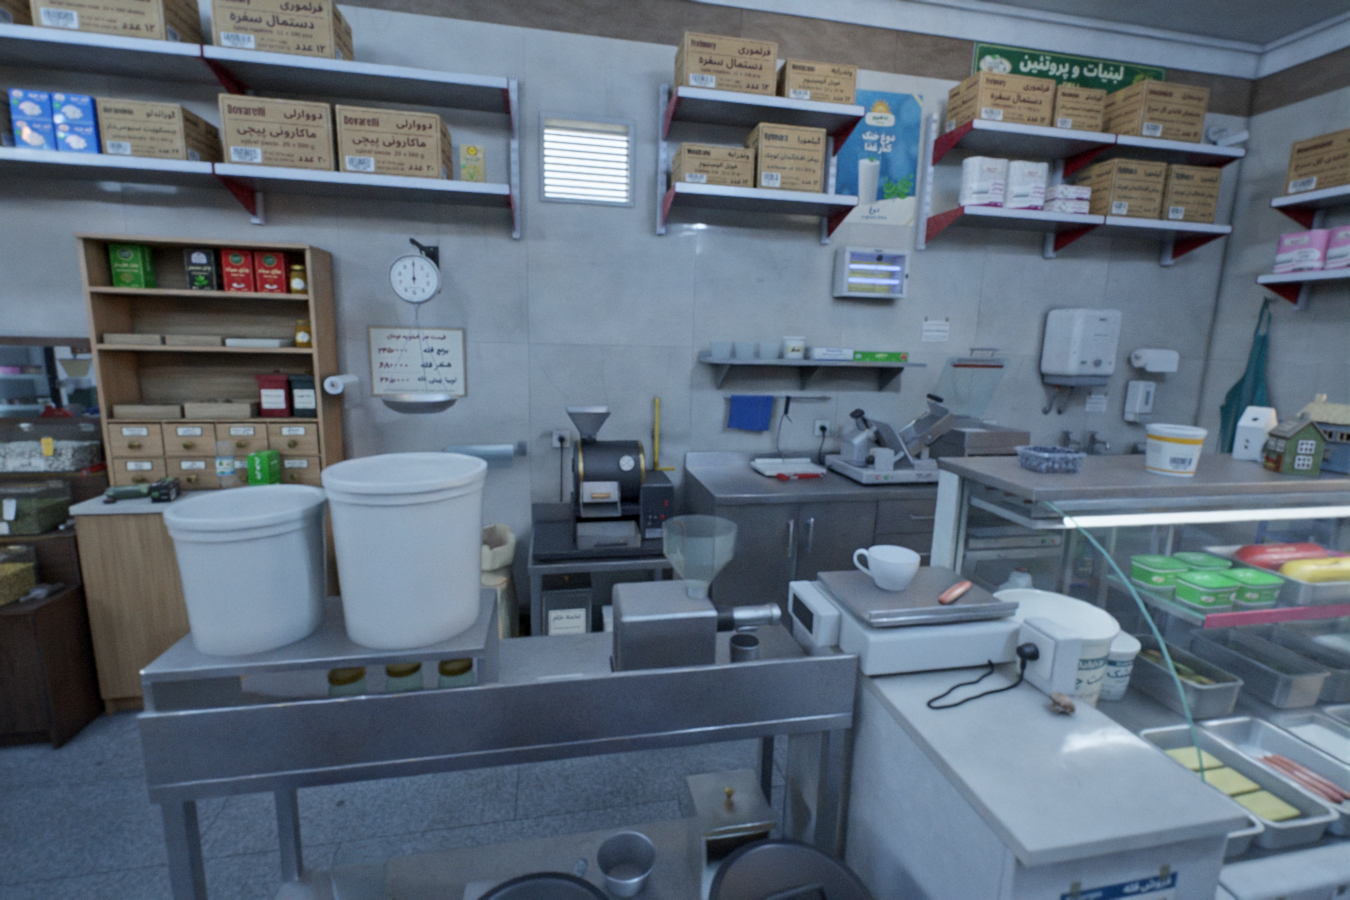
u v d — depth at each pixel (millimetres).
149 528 2324
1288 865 1022
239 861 1782
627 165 2964
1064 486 1334
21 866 1746
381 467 1150
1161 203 3122
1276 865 1022
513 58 2693
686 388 3107
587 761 2239
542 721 1121
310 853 1815
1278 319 3352
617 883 1429
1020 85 2827
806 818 1566
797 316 3158
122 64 2266
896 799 1149
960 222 3079
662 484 2679
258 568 1026
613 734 1155
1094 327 3231
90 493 2473
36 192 2440
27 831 1867
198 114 2501
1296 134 3264
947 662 1255
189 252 2459
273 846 1836
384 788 2081
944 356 3365
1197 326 3665
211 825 1907
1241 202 3527
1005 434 2882
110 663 2380
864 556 2798
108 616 2349
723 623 1321
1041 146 3035
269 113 2262
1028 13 3079
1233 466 1622
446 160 2508
